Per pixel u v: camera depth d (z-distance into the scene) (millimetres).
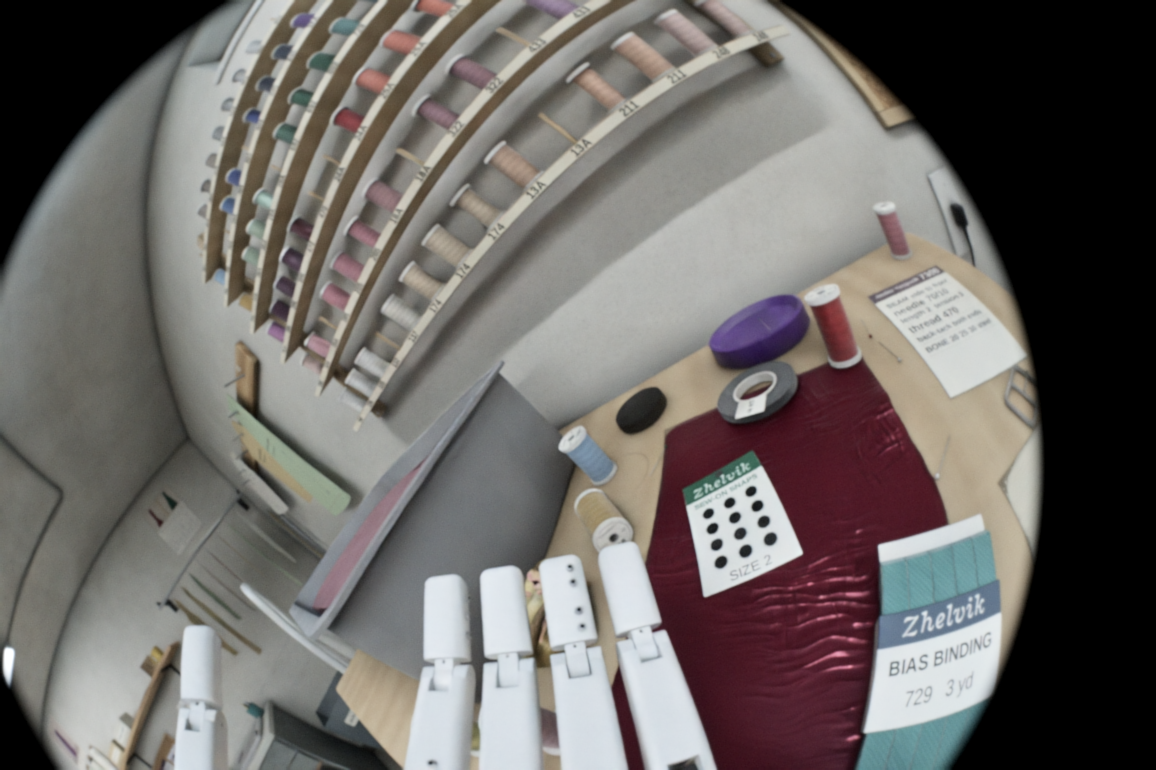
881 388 103
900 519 73
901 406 90
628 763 111
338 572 382
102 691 558
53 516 454
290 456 878
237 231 346
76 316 323
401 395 600
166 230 429
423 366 531
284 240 389
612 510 233
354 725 1432
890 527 77
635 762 109
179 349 851
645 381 375
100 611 818
